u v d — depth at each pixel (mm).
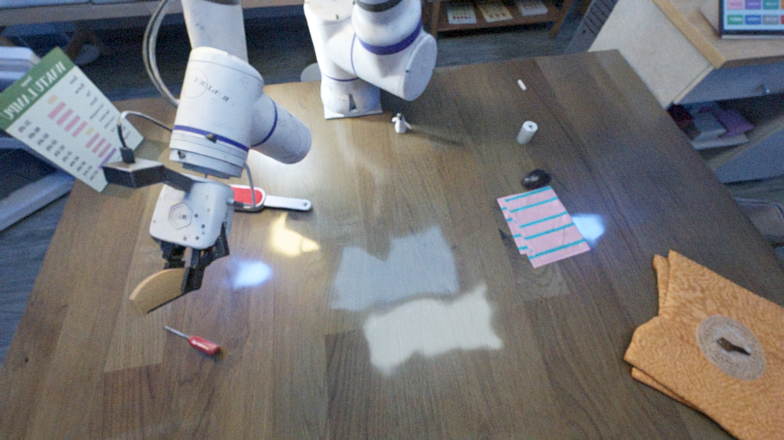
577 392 613
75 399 604
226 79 405
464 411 597
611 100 996
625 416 595
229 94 409
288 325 670
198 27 466
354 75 844
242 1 1523
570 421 590
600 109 977
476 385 618
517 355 644
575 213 802
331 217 793
